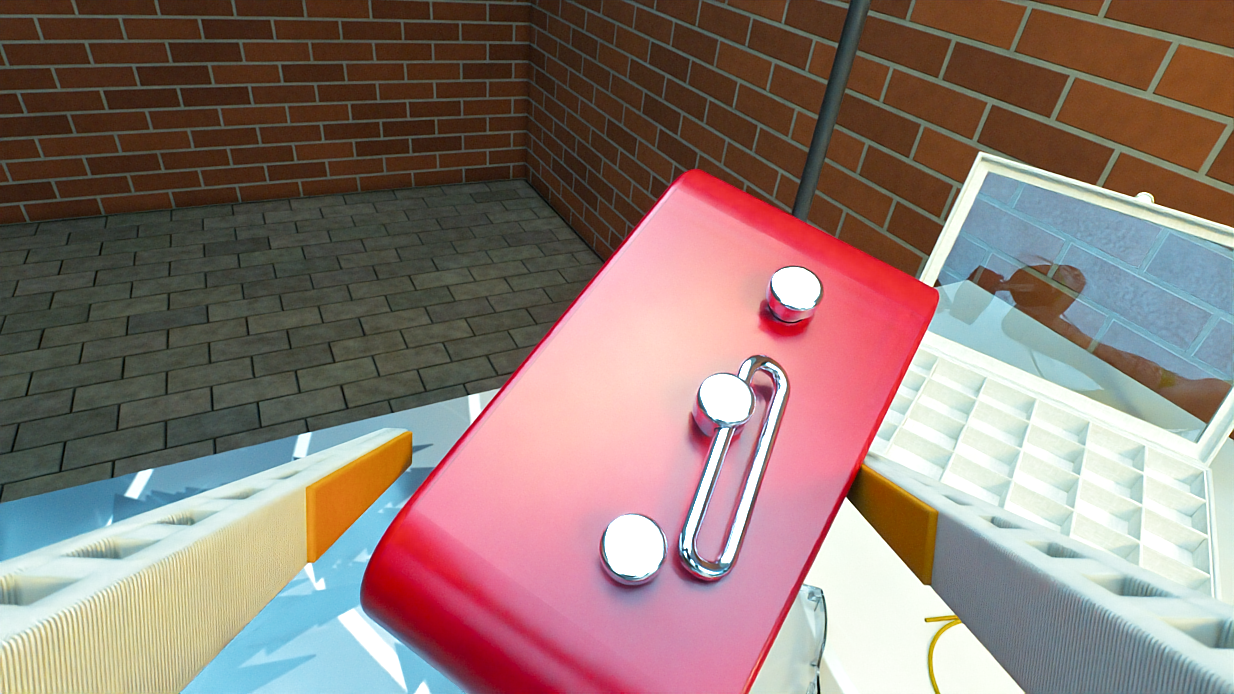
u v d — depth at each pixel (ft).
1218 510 2.199
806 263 0.367
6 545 1.569
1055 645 0.175
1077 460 2.225
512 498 0.296
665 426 0.316
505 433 0.311
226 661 1.419
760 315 0.349
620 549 0.268
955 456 2.118
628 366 0.331
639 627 0.273
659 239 0.370
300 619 1.518
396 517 0.292
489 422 0.313
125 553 0.179
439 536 0.287
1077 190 2.378
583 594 0.278
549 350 0.333
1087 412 2.425
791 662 1.579
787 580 0.285
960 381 2.571
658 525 0.275
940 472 2.147
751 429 0.318
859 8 1.906
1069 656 0.169
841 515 1.986
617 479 0.303
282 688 1.389
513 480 0.300
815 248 0.373
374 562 0.288
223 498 0.220
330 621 1.524
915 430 2.310
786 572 0.286
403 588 0.284
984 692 1.570
